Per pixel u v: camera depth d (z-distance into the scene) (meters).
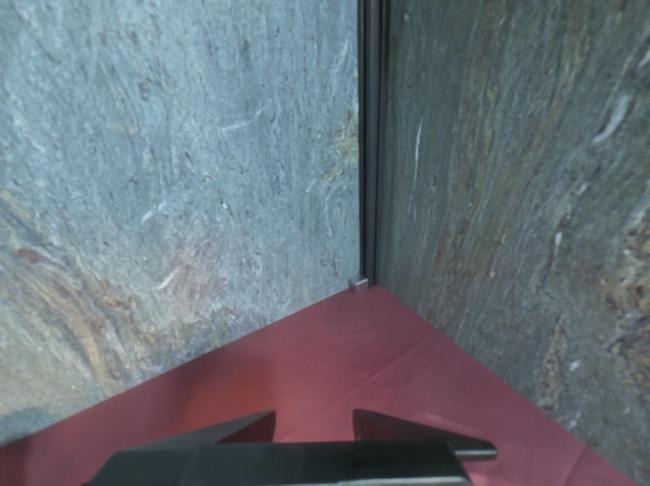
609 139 0.211
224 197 0.374
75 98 0.256
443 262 0.416
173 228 0.354
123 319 0.366
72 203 0.286
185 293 0.401
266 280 0.478
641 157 0.198
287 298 0.526
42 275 0.297
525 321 0.322
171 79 0.289
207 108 0.319
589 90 0.212
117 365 0.389
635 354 0.237
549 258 0.276
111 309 0.352
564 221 0.255
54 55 0.238
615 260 0.230
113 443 0.341
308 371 0.419
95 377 0.378
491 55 0.267
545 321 0.300
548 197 0.260
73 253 0.305
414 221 0.447
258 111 0.353
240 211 0.396
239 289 0.453
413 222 0.450
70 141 0.266
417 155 0.396
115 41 0.255
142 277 0.357
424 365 0.414
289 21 0.329
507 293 0.332
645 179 0.200
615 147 0.209
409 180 0.428
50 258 0.295
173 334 0.419
